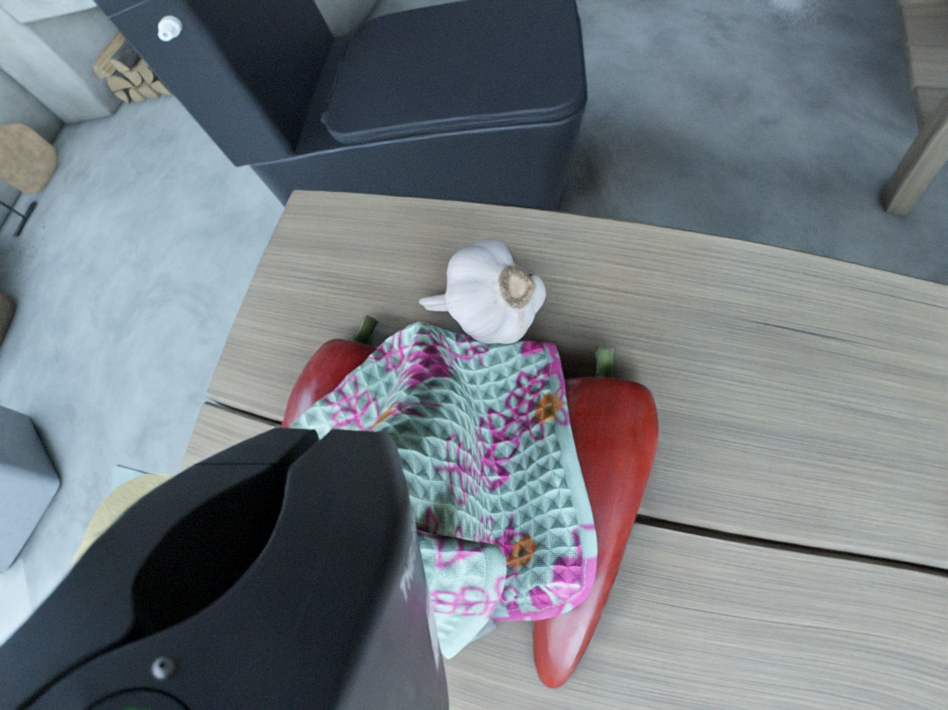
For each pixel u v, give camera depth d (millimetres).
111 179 1768
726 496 262
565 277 328
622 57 1383
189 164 1647
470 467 232
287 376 347
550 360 292
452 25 947
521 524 260
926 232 1008
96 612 75
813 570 237
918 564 229
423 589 113
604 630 253
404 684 89
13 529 1201
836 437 257
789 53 1276
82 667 66
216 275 1418
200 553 104
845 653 216
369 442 134
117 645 71
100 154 1874
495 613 264
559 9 903
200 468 120
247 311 375
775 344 283
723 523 258
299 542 93
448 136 882
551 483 253
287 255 384
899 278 276
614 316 312
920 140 865
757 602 239
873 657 212
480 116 838
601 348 288
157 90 1852
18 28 1517
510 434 286
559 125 842
